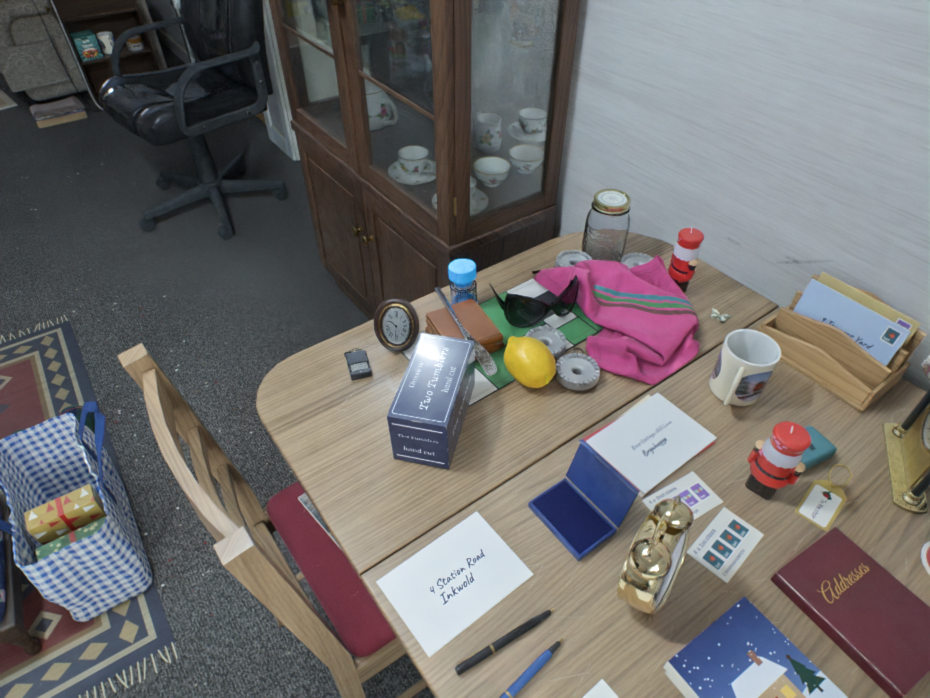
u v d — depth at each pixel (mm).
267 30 2690
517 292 1176
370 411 968
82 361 2096
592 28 1276
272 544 1147
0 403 1958
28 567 1260
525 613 741
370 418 958
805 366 1013
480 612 739
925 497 848
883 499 853
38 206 2813
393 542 807
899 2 838
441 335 1028
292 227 2686
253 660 1408
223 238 2599
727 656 671
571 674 692
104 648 1423
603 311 1127
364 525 825
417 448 868
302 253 2547
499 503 849
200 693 1359
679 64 1148
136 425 1899
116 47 2472
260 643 1435
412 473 885
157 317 2261
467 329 1038
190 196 2703
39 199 2857
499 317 1124
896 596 736
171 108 2264
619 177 1387
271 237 2631
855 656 695
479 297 1170
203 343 2162
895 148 915
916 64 852
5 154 3176
